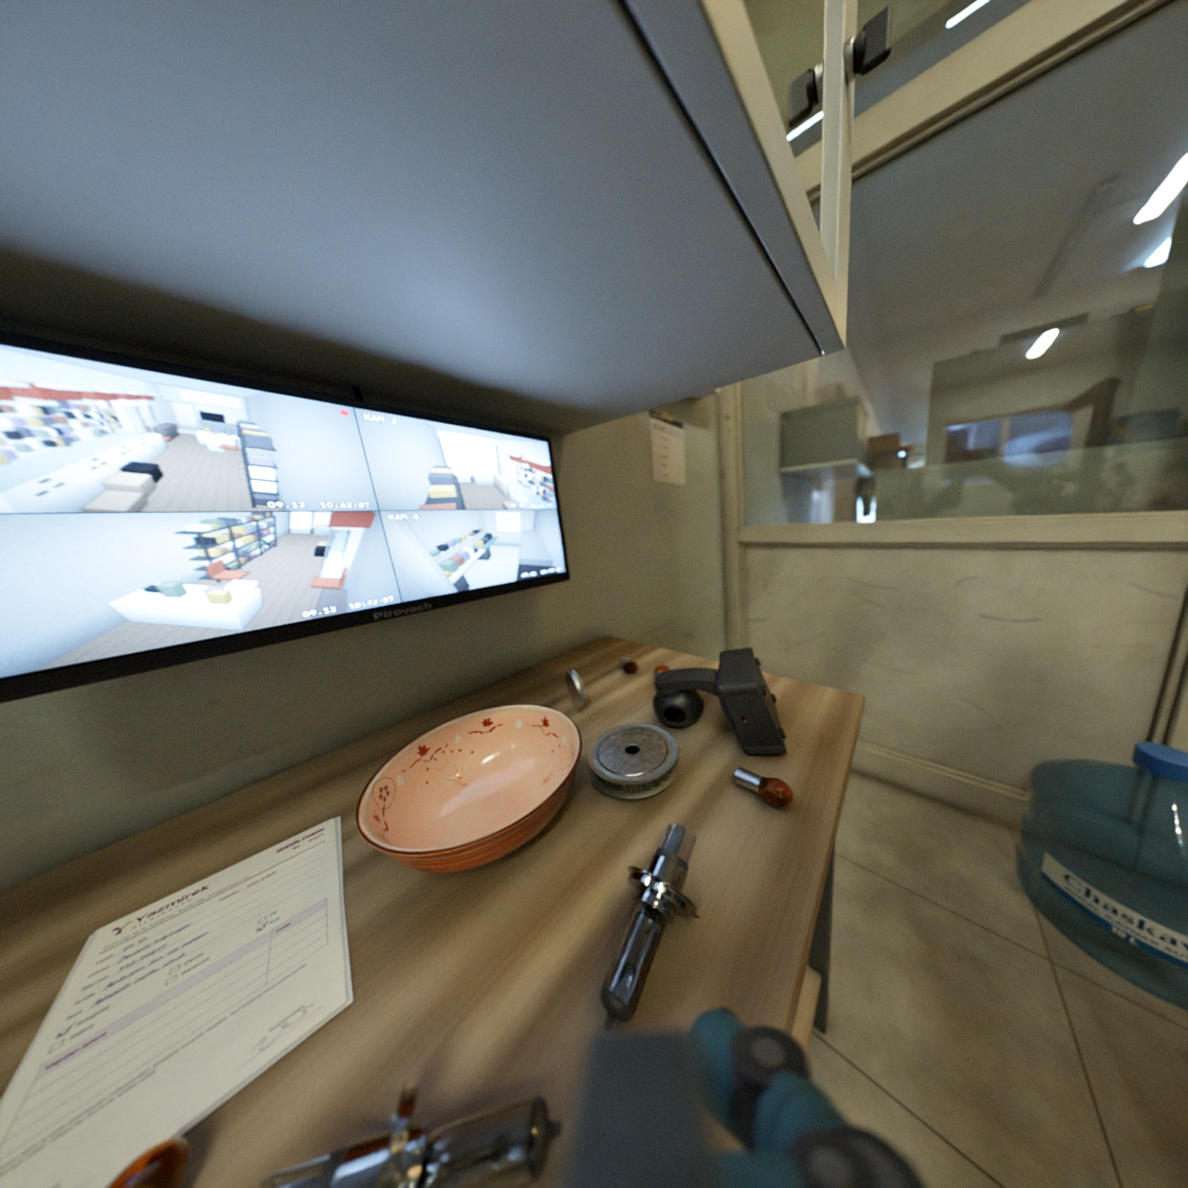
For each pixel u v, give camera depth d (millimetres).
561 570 468
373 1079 140
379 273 201
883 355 3400
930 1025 513
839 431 1373
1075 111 1348
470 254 191
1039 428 803
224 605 237
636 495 752
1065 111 1346
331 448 275
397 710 415
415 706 431
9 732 234
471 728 308
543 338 280
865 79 775
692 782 288
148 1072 144
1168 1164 397
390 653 406
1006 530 717
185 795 294
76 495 192
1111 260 2211
